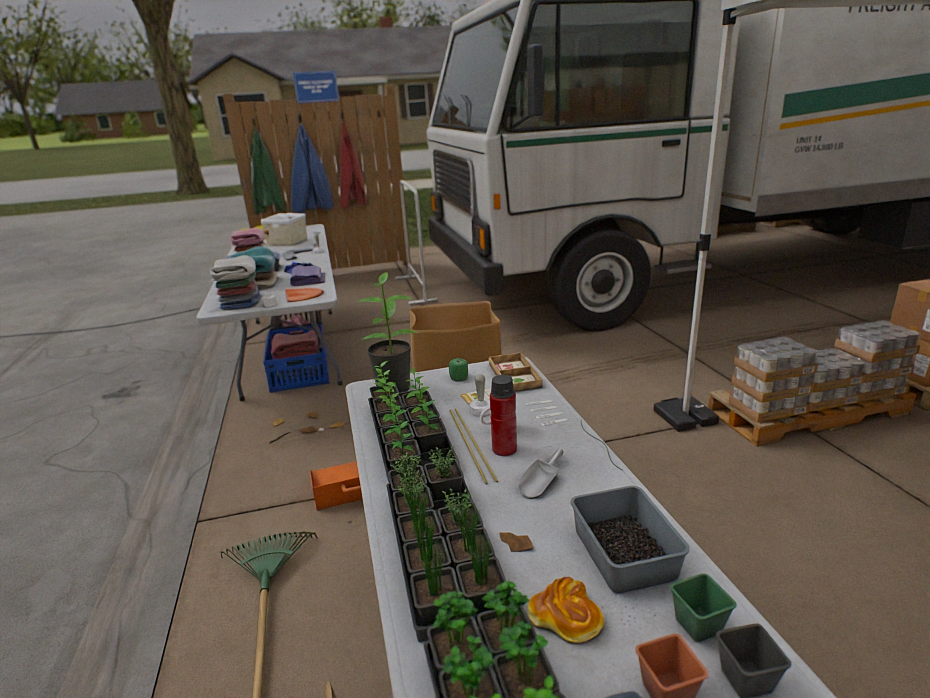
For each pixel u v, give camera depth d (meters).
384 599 1.288
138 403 3.891
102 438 3.489
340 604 2.226
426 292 5.802
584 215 4.188
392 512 1.495
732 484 2.761
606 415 3.412
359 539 2.553
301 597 2.268
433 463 1.606
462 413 2.031
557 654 1.138
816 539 2.402
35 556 2.567
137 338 5.043
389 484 1.607
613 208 4.224
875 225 5.008
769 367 2.913
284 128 5.932
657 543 1.378
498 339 2.702
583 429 1.891
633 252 4.401
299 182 6.000
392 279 6.298
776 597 2.144
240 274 3.168
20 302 6.270
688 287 5.495
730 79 4.098
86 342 5.022
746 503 2.631
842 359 3.136
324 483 2.943
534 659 0.961
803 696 1.033
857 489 2.678
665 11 4.212
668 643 1.065
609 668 1.104
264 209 6.162
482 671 0.951
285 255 4.333
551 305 5.240
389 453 1.687
